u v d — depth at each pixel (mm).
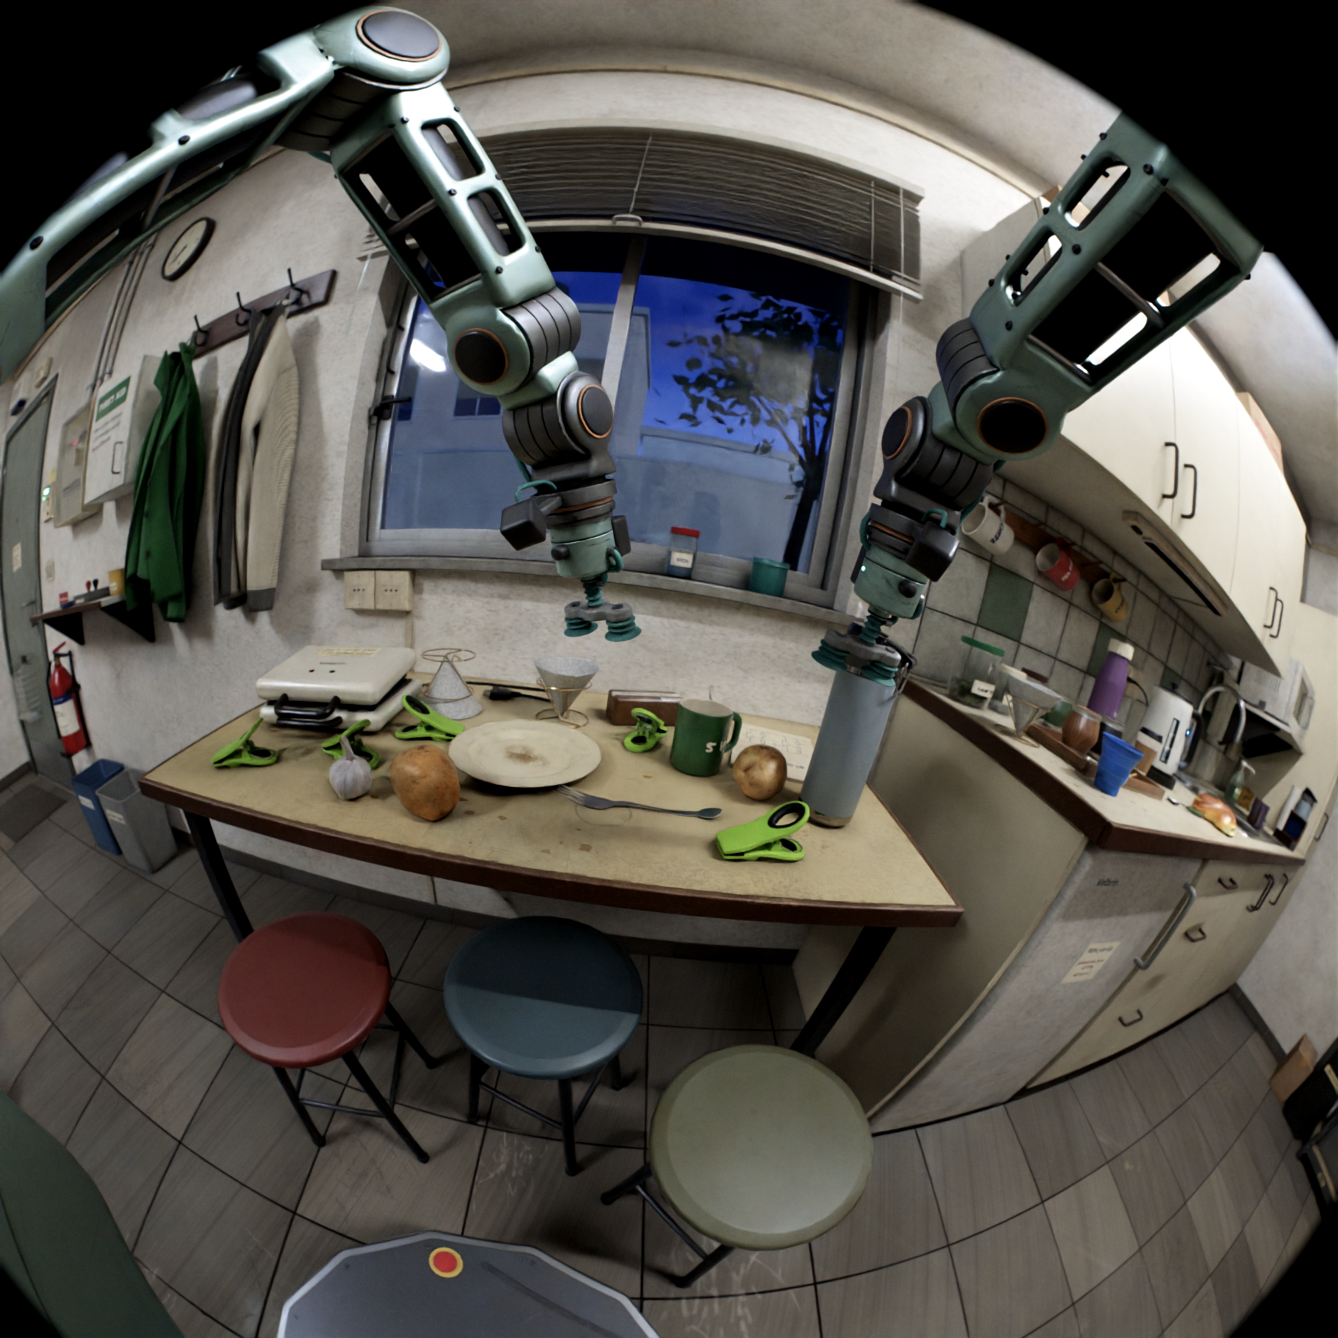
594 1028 569
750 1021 1109
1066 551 717
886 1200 635
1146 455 358
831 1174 390
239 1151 488
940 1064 619
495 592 859
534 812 515
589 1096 704
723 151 328
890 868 507
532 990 609
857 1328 369
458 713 719
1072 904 448
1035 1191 546
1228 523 347
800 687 935
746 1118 465
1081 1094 766
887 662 340
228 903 540
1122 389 311
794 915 439
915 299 481
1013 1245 436
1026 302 85
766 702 952
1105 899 450
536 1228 574
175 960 807
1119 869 425
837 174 331
